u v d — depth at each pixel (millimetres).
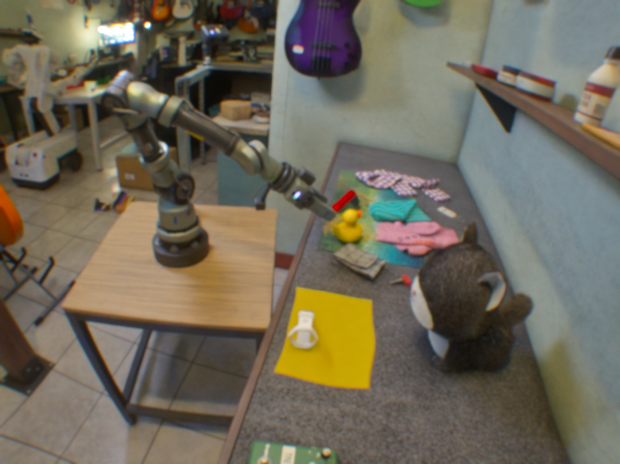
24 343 1106
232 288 899
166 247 938
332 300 712
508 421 484
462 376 568
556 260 615
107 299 801
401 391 540
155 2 4154
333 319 668
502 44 1022
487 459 428
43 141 2507
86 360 1317
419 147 1522
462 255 483
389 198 1129
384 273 803
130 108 607
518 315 532
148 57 4560
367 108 1475
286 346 602
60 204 2365
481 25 1178
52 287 1641
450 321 484
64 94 2619
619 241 429
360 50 1230
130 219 1114
